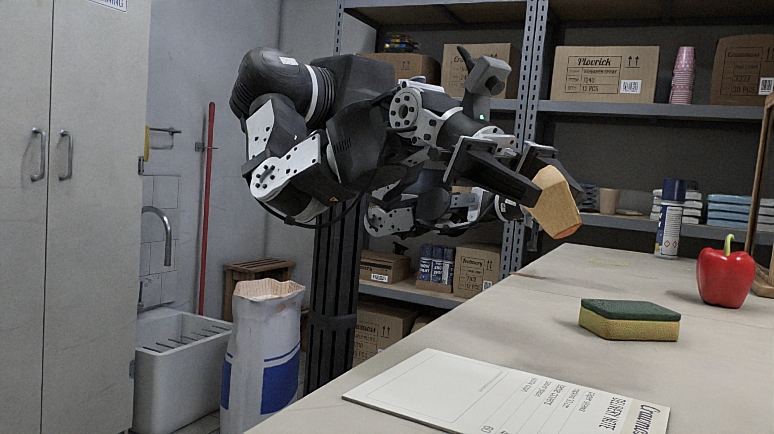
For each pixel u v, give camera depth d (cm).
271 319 210.2
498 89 58.4
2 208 155.5
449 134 59.7
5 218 156.5
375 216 114.8
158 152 263.1
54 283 171.7
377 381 46.0
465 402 43.3
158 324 256.1
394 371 48.5
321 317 100.6
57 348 175.0
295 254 335.1
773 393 51.7
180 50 267.8
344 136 68.8
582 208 236.0
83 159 175.6
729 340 69.0
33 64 158.5
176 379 219.0
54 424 177.0
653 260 137.7
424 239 301.1
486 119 60.5
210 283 304.5
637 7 237.3
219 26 288.8
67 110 169.1
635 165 257.1
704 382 53.2
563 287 94.0
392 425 39.1
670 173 251.4
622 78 222.5
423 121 61.5
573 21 264.5
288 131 80.3
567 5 242.7
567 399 45.5
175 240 277.4
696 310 84.7
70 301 177.1
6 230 157.1
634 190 257.8
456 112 60.7
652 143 253.8
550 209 51.3
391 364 51.1
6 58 151.9
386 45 267.5
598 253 142.3
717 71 210.5
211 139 282.0
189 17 270.4
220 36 290.2
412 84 65.4
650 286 101.7
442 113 63.0
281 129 79.4
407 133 63.8
